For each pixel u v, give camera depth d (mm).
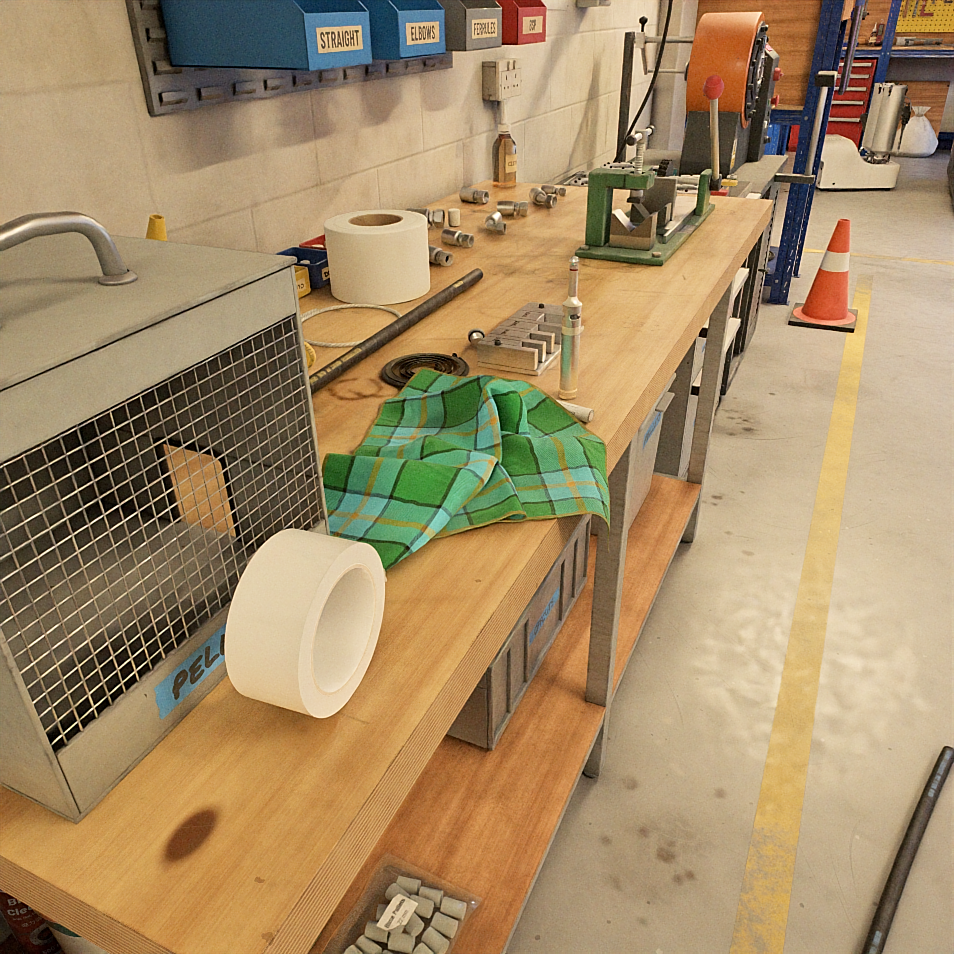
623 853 1388
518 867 1155
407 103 1668
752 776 1521
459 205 1756
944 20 7169
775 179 2775
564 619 1589
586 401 878
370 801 446
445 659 535
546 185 1821
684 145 2707
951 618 1897
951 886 1326
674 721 1641
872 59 7174
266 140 1306
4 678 379
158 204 1133
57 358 359
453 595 593
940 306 3807
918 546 2148
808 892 1321
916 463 2530
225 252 509
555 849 1397
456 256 1398
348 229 1138
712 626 1888
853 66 7204
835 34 3282
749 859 1373
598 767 1498
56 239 547
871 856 1375
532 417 839
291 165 1375
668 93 3360
